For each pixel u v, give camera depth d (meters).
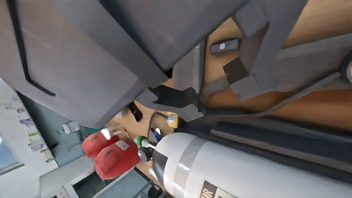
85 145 0.849
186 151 0.229
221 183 0.173
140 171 3.080
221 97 0.281
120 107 0.072
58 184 1.989
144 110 0.533
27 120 1.784
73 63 0.051
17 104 1.679
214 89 0.273
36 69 0.061
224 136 0.226
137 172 3.061
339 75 0.141
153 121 0.513
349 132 0.172
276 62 0.180
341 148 0.155
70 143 2.461
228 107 0.277
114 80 0.054
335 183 0.137
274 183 0.148
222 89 0.261
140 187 2.645
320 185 0.135
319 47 0.151
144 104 0.076
